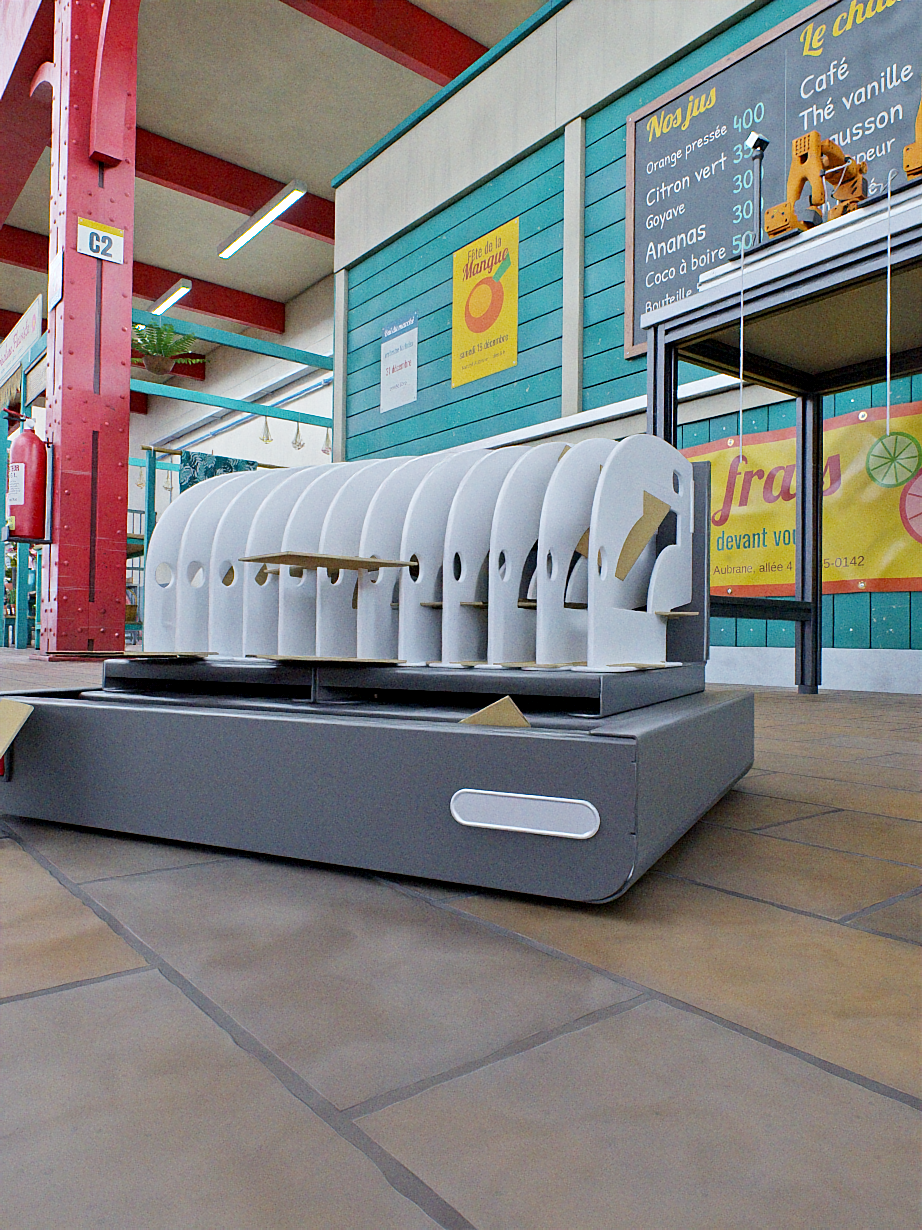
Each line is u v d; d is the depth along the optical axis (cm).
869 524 221.2
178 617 61.3
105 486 393.4
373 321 417.5
